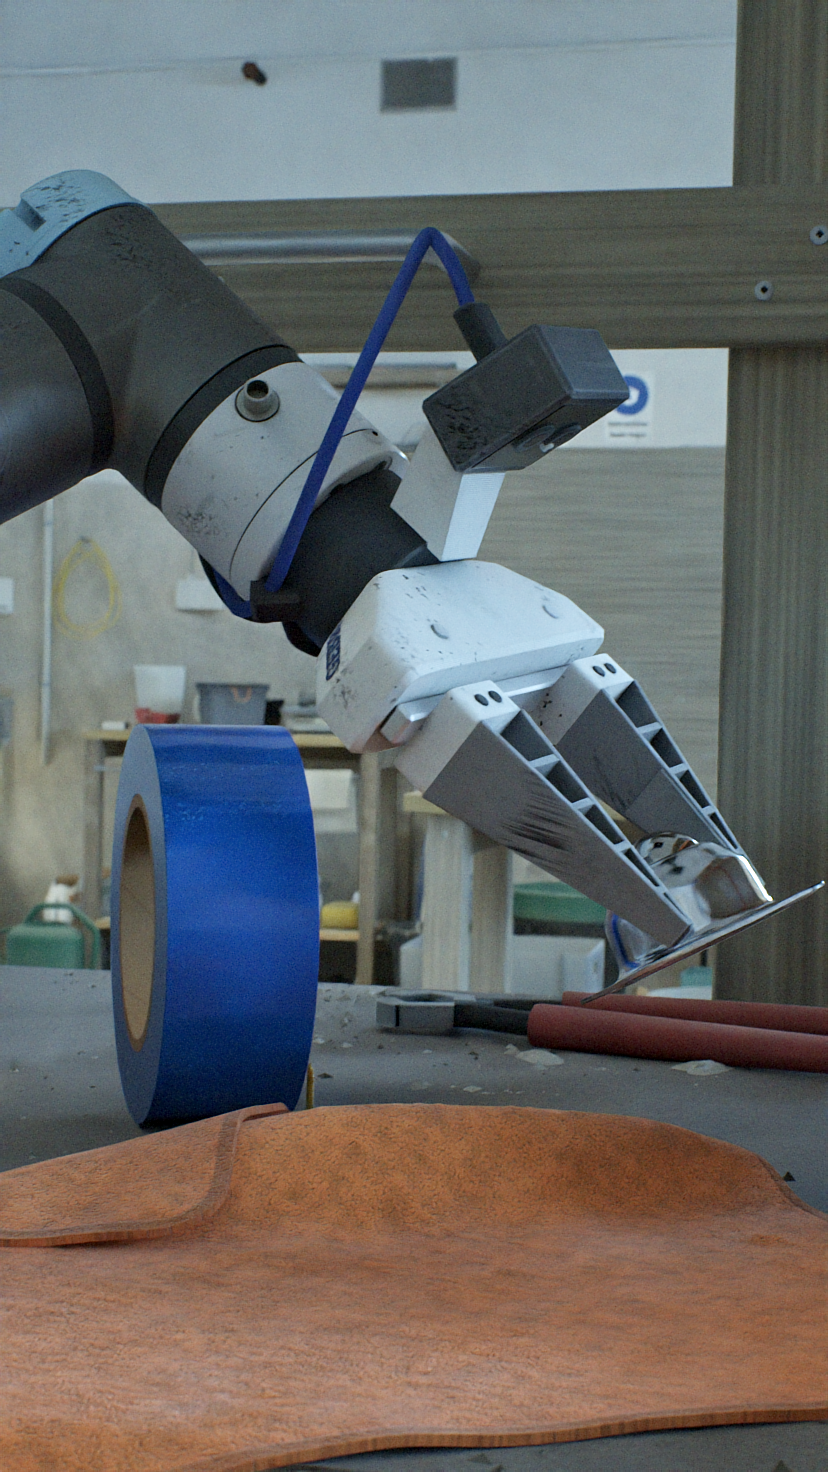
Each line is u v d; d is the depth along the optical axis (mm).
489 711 612
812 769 1058
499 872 3859
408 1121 636
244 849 718
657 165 6777
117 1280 561
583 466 3423
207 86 7101
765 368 1058
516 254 1064
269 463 654
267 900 715
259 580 662
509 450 636
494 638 646
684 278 1046
